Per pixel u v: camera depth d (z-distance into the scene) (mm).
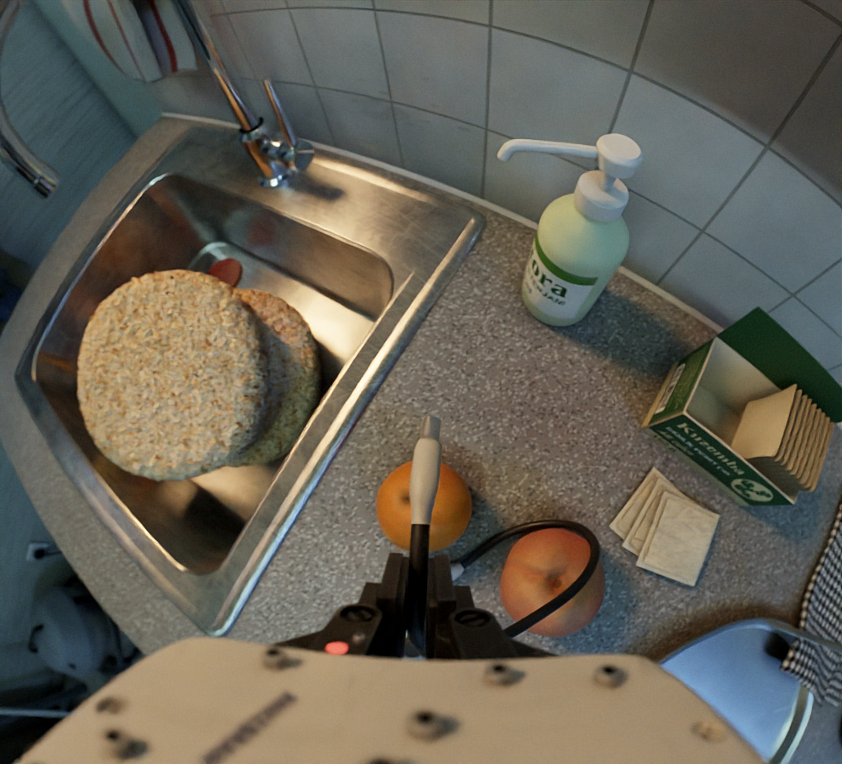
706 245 262
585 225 229
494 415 330
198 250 604
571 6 153
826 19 65
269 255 551
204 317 345
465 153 332
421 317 354
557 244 247
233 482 502
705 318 334
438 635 89
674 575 267
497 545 302
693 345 332
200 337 347
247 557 310
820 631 231
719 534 285
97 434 316
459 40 217
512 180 334
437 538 253
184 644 54
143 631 295
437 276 363
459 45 221
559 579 234
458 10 191
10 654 729
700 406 315
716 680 243
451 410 334
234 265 588
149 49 237
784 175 163
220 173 434
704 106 165
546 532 257
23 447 360
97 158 622
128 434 325
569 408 327
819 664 209
